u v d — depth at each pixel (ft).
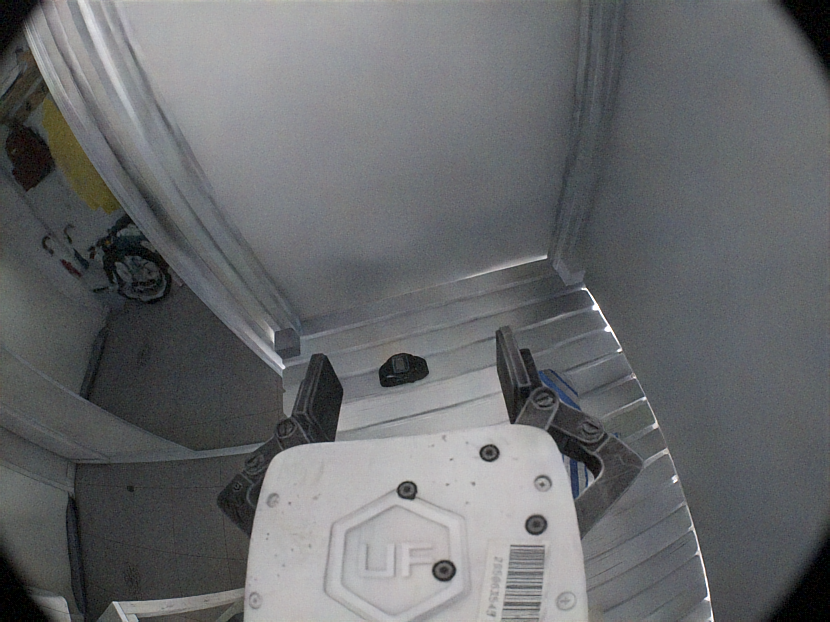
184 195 1.033
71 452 3.402
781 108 0.329
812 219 0.352
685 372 1.033
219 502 0.346
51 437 2.784
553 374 1.515
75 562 2.423
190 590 2.682
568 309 1.726
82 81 0.611
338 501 0.273
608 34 0.779
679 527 0.927
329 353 1.796
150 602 1.133
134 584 2.571
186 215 1.075
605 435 0.340
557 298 1.779
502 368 0.480
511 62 0.985
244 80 0.854
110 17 0.403
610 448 0.320
